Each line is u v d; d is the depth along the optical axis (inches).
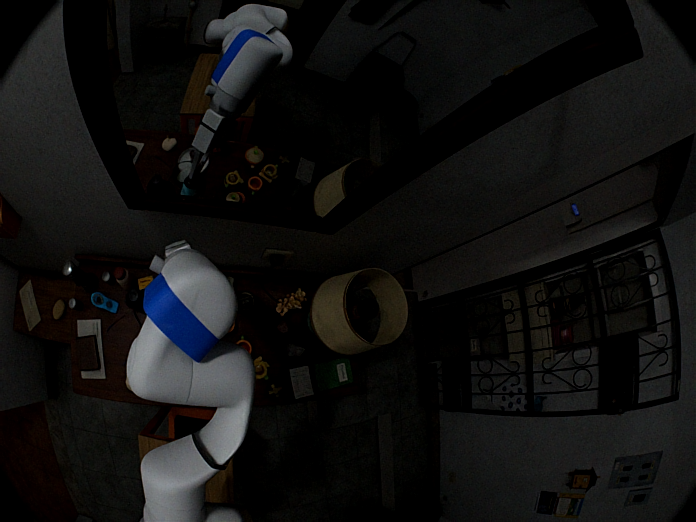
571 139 10.44
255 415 53.42
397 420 65.79
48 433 17.46
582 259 36.32
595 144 10.07
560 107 8.36
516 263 52.85
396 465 61.10
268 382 30.05
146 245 21.27
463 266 70.57
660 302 21.01
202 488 7.01
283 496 48.75
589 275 41.09
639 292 28.85
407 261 34.15
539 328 45.48
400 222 22.67
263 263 30.75
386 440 65.15
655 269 21.25
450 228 24.32
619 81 4.64
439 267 78.93
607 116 7.40
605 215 33.85
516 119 10.12
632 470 15.12
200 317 7.10
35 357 19.09
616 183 30.58
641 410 19.85
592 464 25.45
